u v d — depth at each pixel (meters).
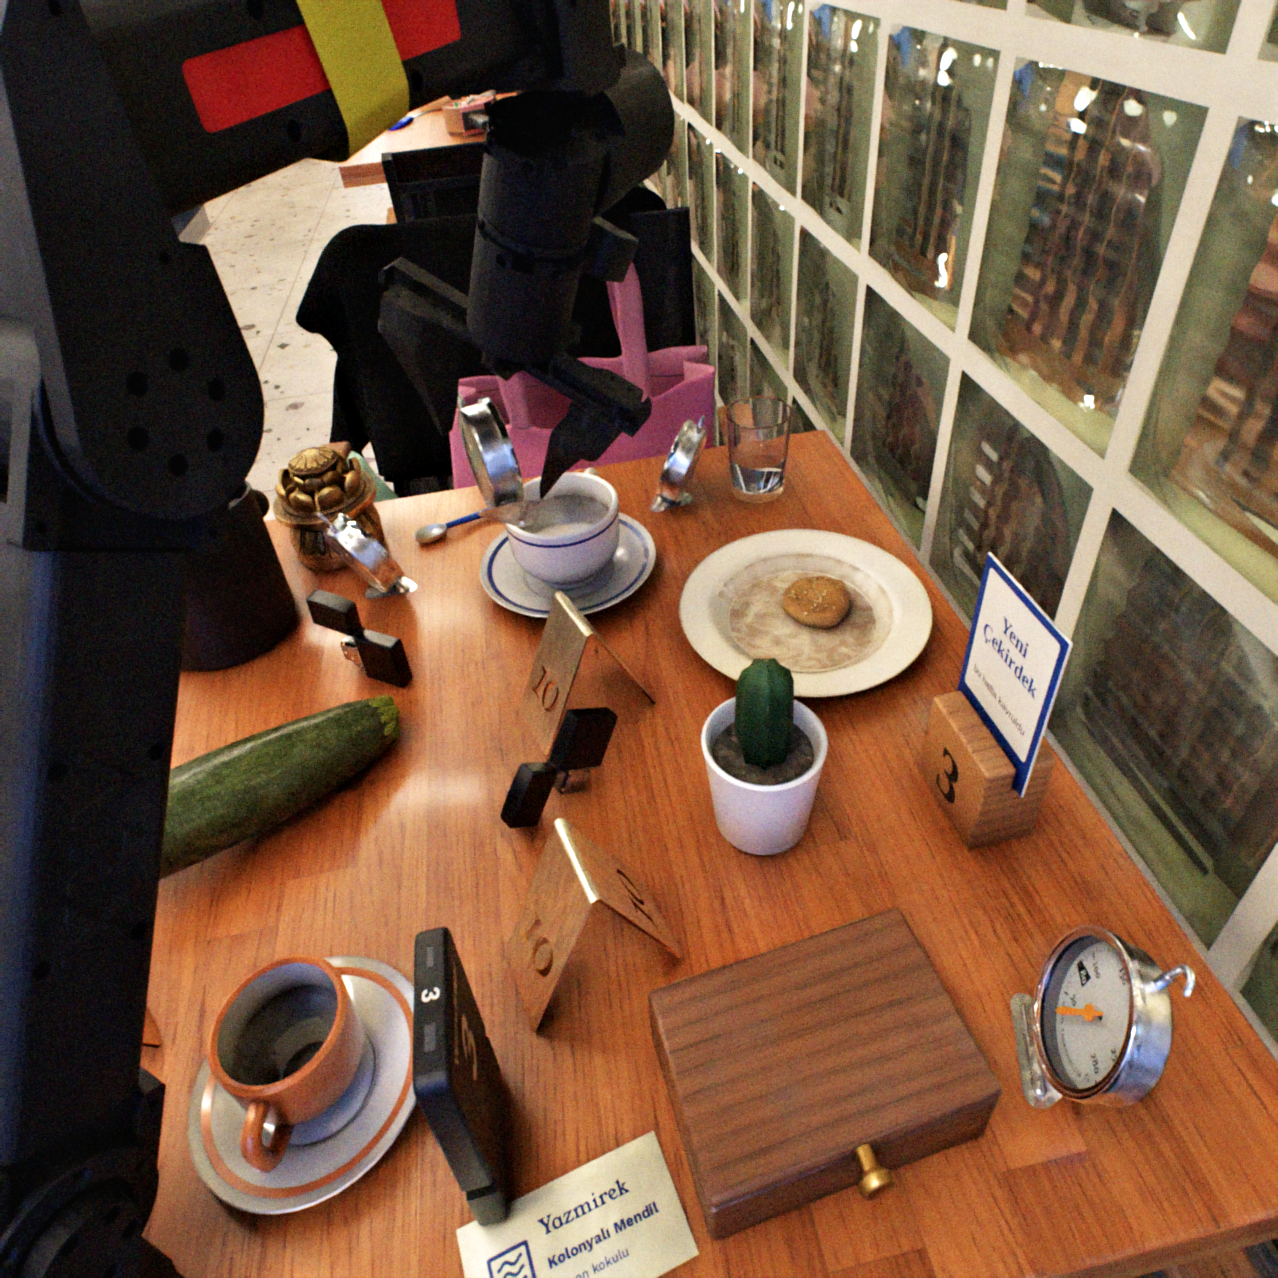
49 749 0.240
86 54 0.192
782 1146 0.347
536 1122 0.401
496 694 0.618
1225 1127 0.379
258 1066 0.406
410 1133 0.402
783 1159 0.344
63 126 0.192
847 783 0.536
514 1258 0.359
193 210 4.308
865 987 0.394
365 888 0.504
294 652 0.670
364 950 0.474
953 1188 0.369
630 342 0.867
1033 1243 0.353
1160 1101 0.389
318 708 0.621
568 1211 0.370
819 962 0.404
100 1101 0.284
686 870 0.497
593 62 0.366
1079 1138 0.380
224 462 0.249
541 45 0.349
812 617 0.632
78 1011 0.269
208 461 0.244
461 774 0.564
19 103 0.183
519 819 0.512
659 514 0.778
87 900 0.262
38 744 0.238
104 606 0.244
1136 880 0.472
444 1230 0.371
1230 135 0.395
